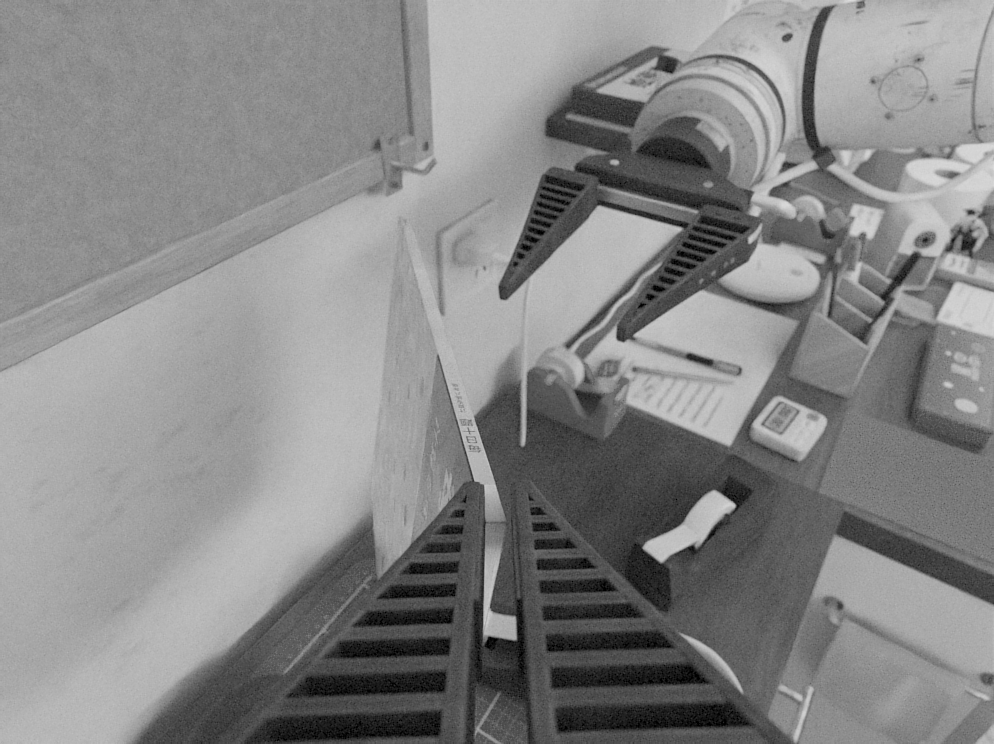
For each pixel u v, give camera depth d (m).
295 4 0.389
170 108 0.350
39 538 0.392
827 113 0.494
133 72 0.329
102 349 0.381
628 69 0.714
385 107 0.477
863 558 0.758
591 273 0.943
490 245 0.615
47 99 0.304
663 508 0.684
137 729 0.519
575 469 0.721
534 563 0.129
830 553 0.780
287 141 0.418
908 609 0.761
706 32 0.969
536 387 0.763
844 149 0.524
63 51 0.302
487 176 0.638
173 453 0.449
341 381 0.568
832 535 0.665
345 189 0.465
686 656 0.101
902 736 0.818
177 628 0.514
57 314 0.335
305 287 0.493
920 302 1.020
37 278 0.327
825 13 0.493
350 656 0.108
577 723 0.092
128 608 0.467
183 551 0.489
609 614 0.116
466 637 0.106
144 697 0.512
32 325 0.327
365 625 0.115
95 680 0.466
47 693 0.438
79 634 0.441
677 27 0.878
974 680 0.763
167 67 0.342
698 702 0.091
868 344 0.824
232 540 0.528
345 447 0.607
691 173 0.456
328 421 0.573
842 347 0.835
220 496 0.500
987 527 0.714
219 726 0.474
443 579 0.125
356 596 0.598
